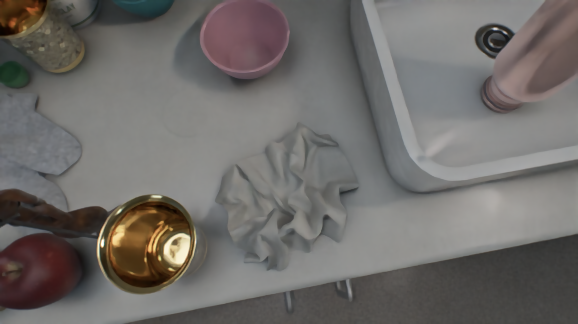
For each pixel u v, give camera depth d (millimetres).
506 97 441
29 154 468
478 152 458
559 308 1251
